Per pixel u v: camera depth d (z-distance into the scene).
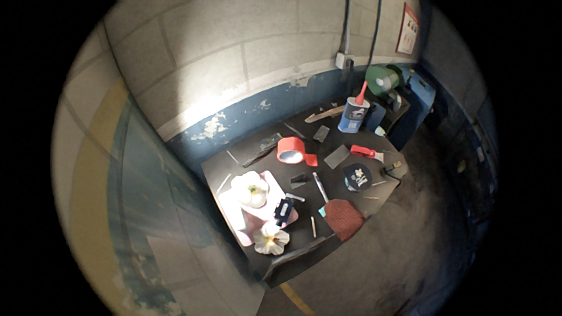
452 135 1.187
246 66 0.435
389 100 0.634
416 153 1.514
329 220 0.487
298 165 0.601
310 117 0.669
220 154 0.638
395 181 0.541
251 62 0.432
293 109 0.738
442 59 0.688
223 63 0.383
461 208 0.875
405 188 1.295
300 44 0.452
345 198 0.527
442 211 1.016
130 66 0.190
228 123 0.587
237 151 0.642
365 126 0.682
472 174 0.735
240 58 0.399
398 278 0.777
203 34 0.269
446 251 0.650
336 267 1.005
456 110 0.905
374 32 0.502
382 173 0.565
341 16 0.376
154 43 0.196
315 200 0.531
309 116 0.726
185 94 0.387
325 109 0.750
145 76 0.251
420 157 1.478
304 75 0.594
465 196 0.781
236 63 0.407
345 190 0.542
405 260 0.873
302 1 0.284
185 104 0.413
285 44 0.428
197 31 0.251
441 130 1.445
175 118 0.424
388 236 1.070
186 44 0.265
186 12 0.180
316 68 0.591
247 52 0.393
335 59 0.591
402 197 1.249
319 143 0.648
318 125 0.697
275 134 0.668
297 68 0.545
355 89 0.760
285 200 0.488
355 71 0.736
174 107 0.393
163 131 0.424
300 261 0.427
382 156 0.590
